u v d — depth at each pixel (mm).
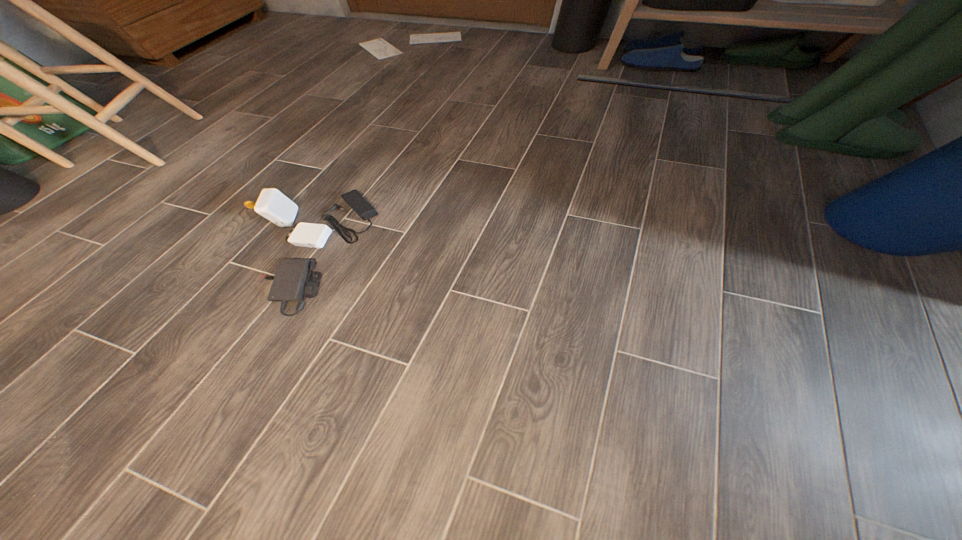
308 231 584
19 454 422
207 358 484
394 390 447
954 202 415
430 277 547
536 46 1010
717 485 371
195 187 706
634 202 622
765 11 718
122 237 632
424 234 601
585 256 557
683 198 622
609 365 452
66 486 399
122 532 371
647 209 611
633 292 514
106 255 608
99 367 484
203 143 798
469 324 496
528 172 684
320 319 512
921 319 468
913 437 388
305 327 506
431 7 1129
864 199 514
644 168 674
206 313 528
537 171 684
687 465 382
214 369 474
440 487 381
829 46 872
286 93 917
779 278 516
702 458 386
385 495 380
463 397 437
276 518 372
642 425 408
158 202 684
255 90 935
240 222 640
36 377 480
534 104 828
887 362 437
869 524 346
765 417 407
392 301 525
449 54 1006
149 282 568
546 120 786
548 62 949
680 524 353
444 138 765
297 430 423
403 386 448
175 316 528
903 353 443
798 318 477
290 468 399
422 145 753
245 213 654
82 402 456
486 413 424
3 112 606
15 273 593
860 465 375
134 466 408
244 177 718
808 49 848
